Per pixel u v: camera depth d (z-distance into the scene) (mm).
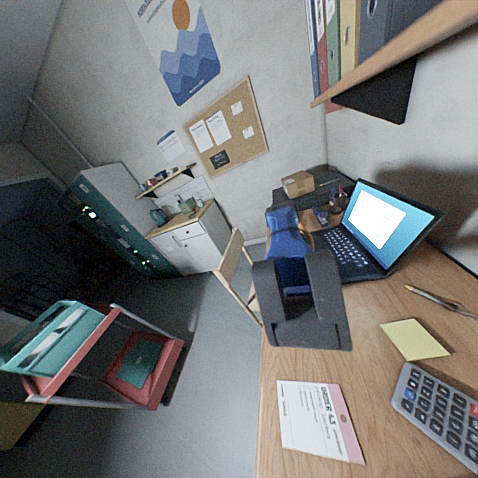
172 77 1064
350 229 566
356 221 529
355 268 461
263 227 1864
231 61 949
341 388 288
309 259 138
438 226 403
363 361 304
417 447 204
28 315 2558
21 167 1715
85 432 1040
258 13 793
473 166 295
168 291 2100
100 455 889
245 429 734
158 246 1816
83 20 936
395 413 236
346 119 764
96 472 827
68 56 1085
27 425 1180
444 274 354
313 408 282
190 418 864
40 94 1315
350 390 280
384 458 209
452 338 270
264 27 823
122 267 4093
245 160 1355
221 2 791
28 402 1222
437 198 389
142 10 863
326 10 284
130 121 1334
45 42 1039
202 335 1300
